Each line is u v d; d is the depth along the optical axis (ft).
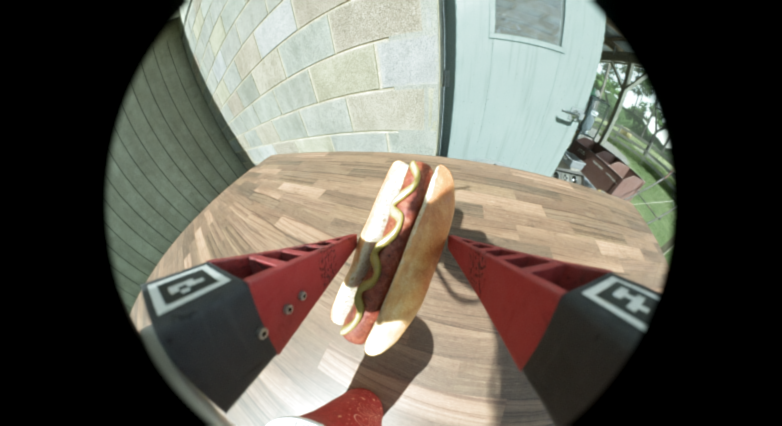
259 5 0.795
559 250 0.527
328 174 1.389
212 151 3.954
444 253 0.674
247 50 1.471
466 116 2.571
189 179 3.186
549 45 0.929
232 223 1.041
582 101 1.150
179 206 2.862
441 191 0.294
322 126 2.521
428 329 0.446
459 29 1.455
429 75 1.414
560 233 0.592
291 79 1.899
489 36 1.339
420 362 0.361
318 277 0.179
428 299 0.532
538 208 0.761
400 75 1.520
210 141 3.751
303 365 0.351
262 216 1.053
